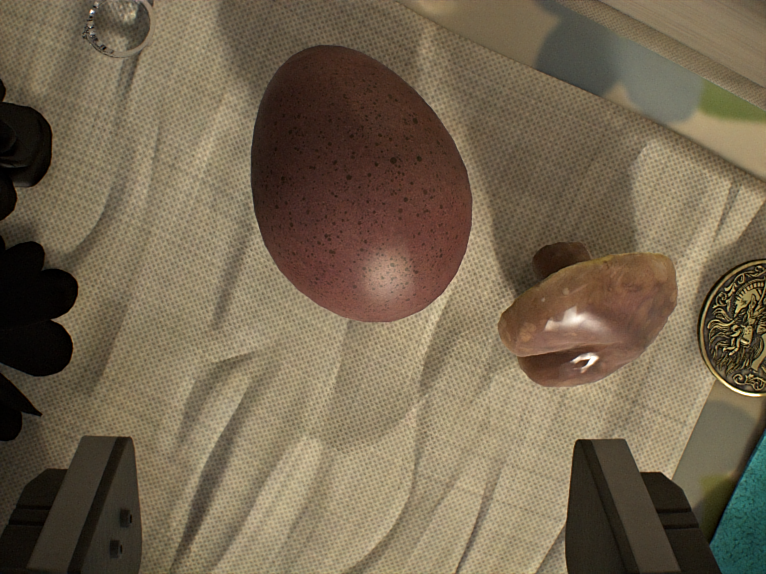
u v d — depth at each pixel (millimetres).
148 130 357
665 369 371
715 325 366
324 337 367
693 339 370
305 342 367
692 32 861
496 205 363
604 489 153
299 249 311
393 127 307
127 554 162
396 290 314
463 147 360
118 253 361
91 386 366
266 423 369
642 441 374
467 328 368
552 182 363
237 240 362
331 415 370
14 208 339
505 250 365
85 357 365
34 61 353
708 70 364
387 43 356
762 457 375
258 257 363
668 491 160
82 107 355
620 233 365
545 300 323
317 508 373
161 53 354
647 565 136
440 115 359
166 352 366
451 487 374
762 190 365
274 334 366
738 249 367
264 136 316
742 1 693
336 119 306
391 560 376
